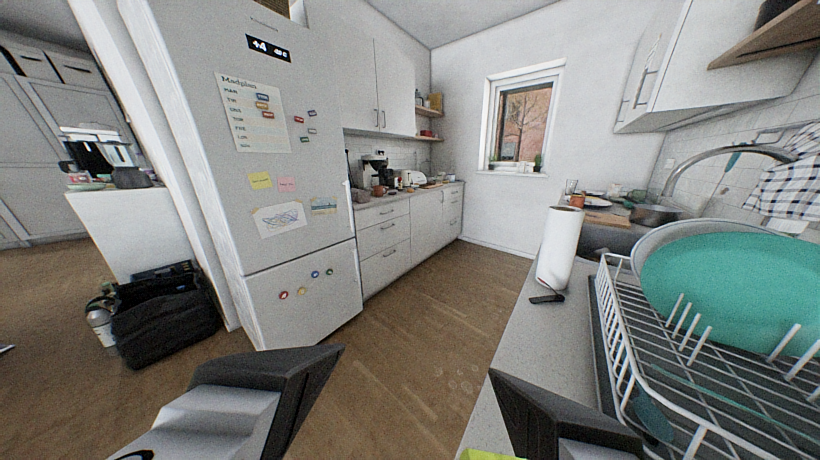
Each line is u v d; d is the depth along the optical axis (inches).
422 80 102.08
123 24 38.17
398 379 44.80
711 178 39.38
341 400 41.10
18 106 102.97
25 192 106.50
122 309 52.73
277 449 2.51
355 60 58.40
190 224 52.71
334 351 3.84
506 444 9.90
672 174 26.58
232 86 31.67
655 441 9.91
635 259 18.87
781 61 29.86
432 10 75.46
